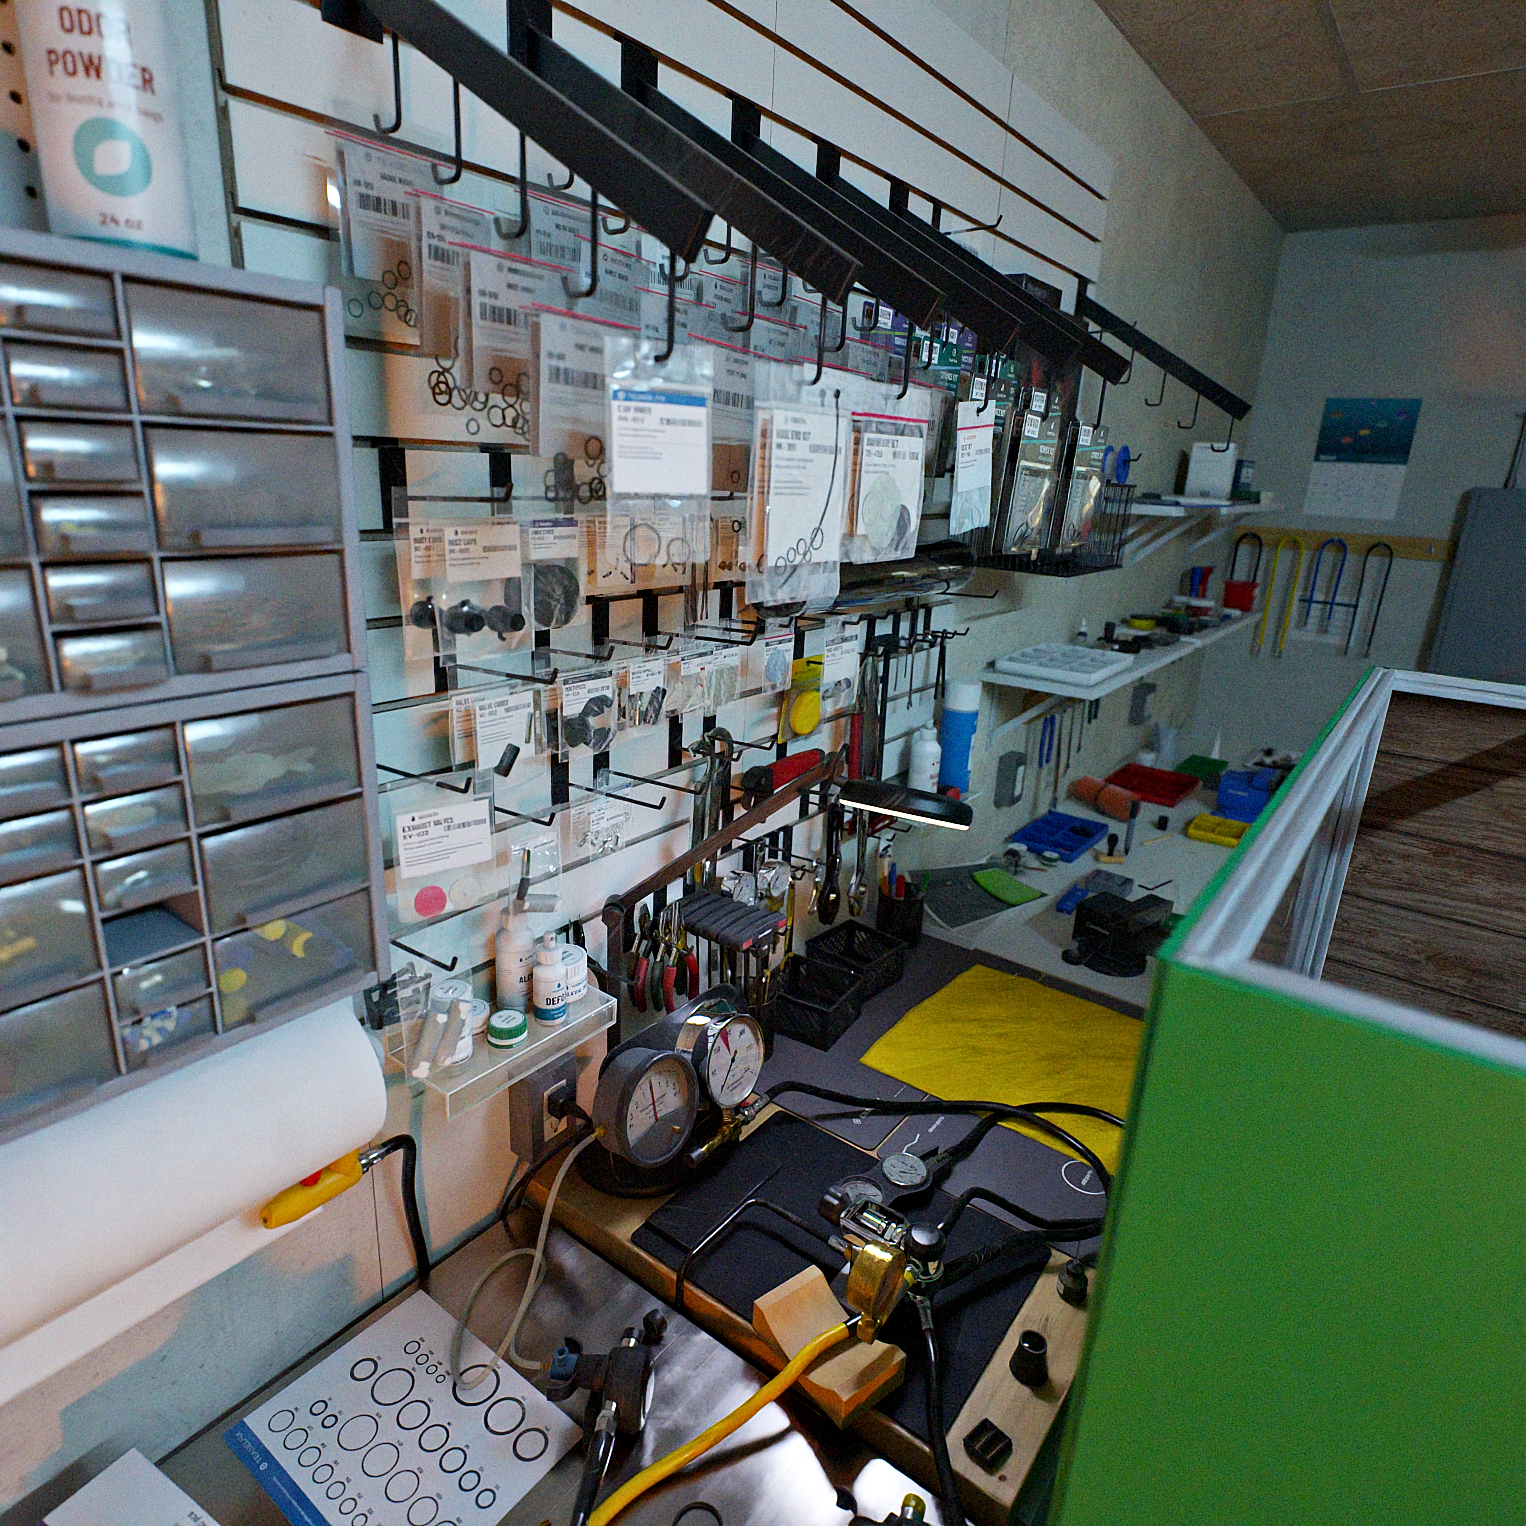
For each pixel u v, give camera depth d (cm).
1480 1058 32.4
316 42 70.8
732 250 112.6
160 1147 62.3
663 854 124.6
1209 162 247.3
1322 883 110.0
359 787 69.0
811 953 163.5
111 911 57.3
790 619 117.8
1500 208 289.3
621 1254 109.6
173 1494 72.2
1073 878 213.7
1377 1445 37.0
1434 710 101.9
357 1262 101.0
